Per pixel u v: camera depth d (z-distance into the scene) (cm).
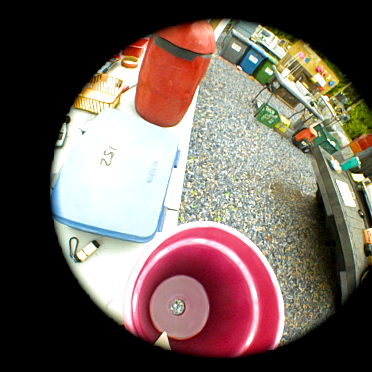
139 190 29.6
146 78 38.9
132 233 26.2
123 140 31.7
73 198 22.7
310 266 181.7
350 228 95.1
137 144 33.2
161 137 37.4
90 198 24.3
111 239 33.5
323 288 180.9
